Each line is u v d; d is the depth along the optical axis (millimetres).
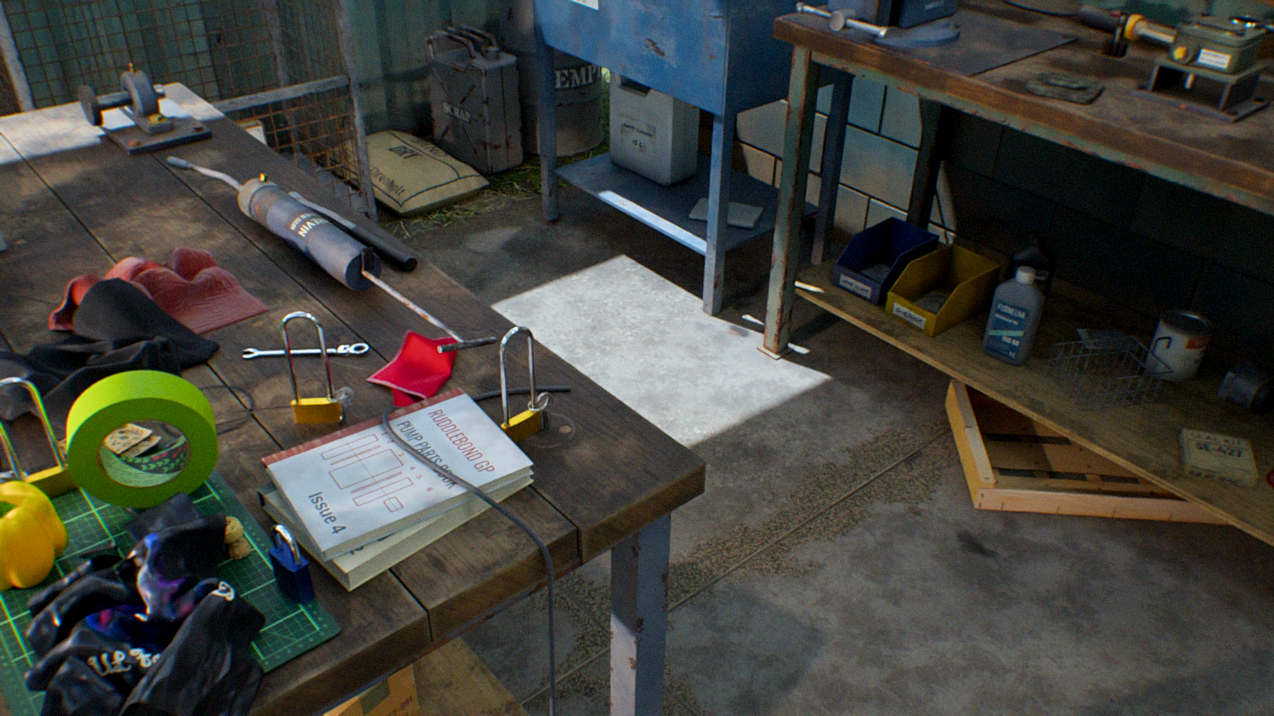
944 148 2962
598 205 3603
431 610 930
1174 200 2512
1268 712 1894
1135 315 2696
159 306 1286
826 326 2969
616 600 1236
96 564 916
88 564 895
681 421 2585
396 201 3459
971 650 1999
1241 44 1816
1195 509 2286
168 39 3372
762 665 1960
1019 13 2414
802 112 2442
